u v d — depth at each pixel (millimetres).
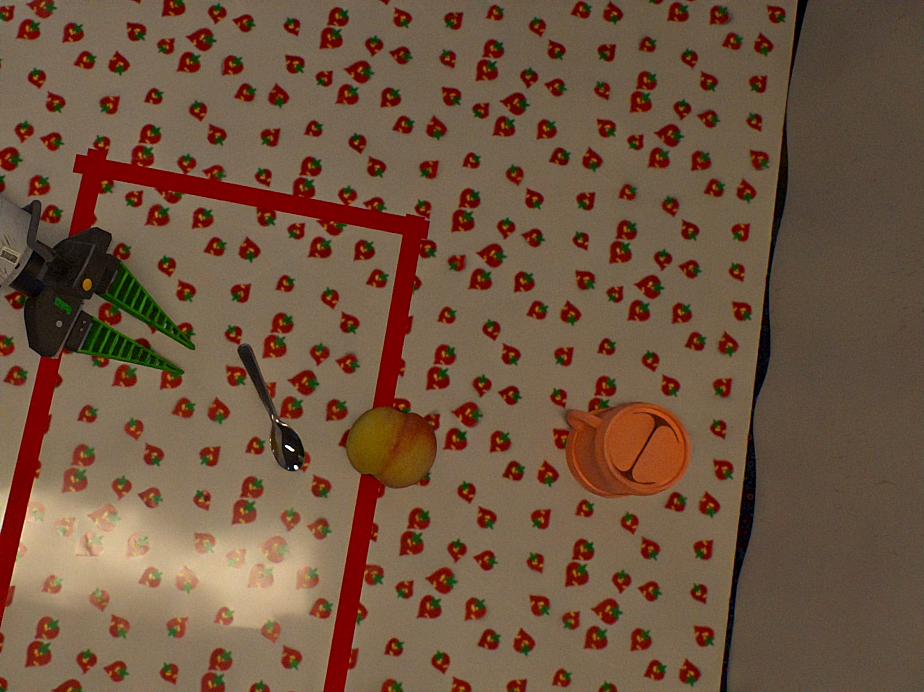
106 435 1157
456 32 1250
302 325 1188
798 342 1168
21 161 1193
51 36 1216
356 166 1218
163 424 1163
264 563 1149
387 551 1159
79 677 1120
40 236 1183
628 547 1178
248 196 1205
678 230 1234
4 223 975
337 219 1208
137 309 1081
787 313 1191
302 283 1195
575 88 1250
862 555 994
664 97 1256
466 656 1149
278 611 1143
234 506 1155
